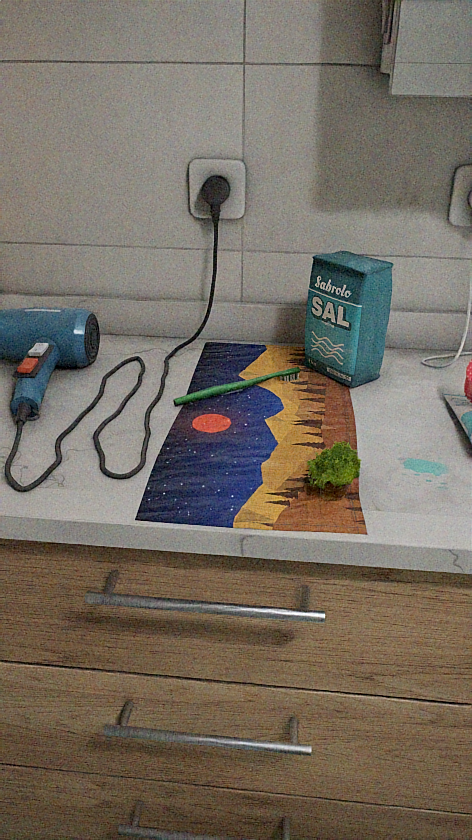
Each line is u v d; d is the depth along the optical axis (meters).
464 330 0.956
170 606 0.646
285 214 0.961
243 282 1.017
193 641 0.729
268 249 0.989
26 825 0.951
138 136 0.930
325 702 0.755
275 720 0.780
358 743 0.784
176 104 0.905
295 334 1.032
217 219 0.946
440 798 0.819
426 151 0.901
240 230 0.980
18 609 0.733
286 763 0.817
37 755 0.864
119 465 0.724
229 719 0.788
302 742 0.794
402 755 0.787
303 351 1.009
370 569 0.653
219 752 0.821
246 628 0.711
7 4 0.867
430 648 0.697
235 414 0.827
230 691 0.763
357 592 0.669
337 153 0.914
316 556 0.626
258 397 0.869
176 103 0.905
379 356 0.895
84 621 0.732
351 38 0.845
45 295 1.051
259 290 1.021
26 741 0.852
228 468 0.718
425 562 0.616
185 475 0.705
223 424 0.805
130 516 0.643
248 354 0.997
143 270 1.025
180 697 0.778
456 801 0.819
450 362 0.951
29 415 0.810
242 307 1.019
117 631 0.734
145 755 0.840
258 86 0.884
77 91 0.910
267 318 1.024
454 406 0.828
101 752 0.846
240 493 0.677
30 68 0.902
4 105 0.929
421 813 0.838
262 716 0.779
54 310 0.917
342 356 0.883
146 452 0.748
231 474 0.708
